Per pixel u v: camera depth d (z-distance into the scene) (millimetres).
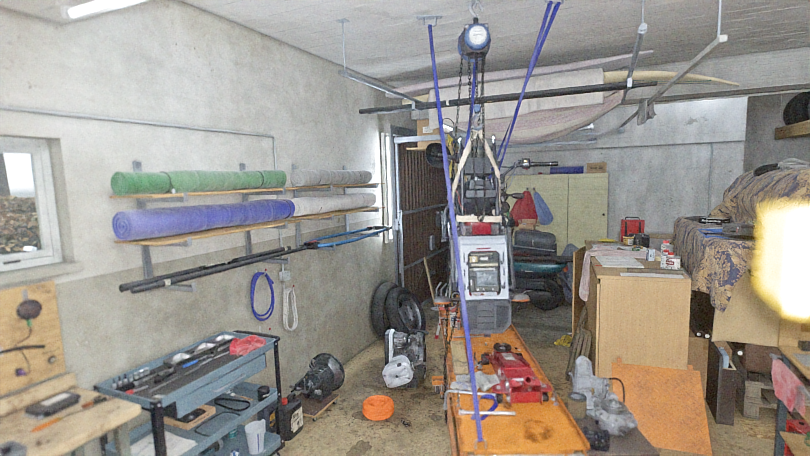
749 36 3571
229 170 2899
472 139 2573
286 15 2816
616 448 2188
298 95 3535
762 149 6382
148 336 2404
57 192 2052
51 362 1937
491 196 2572
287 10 2734
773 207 529
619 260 3627
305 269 3667
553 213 6320
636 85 3360
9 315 1802
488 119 4075
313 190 3427
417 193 5842
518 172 6891
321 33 3185
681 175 5989
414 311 4914
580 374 2571
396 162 5193
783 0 2817
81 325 2092
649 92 4479
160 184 2238
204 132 2711
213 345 2661
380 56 3832
